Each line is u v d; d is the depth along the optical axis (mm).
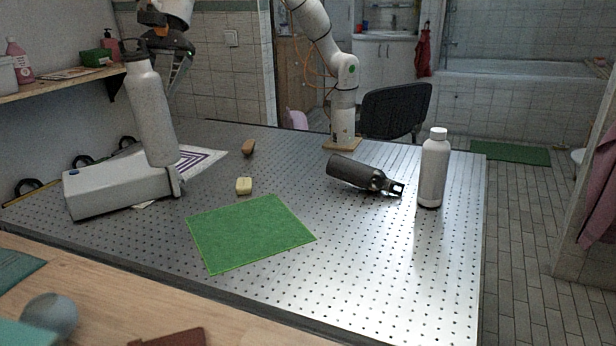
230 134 1645
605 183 1602
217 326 589
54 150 2137
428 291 791
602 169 1573
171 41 831
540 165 3036
